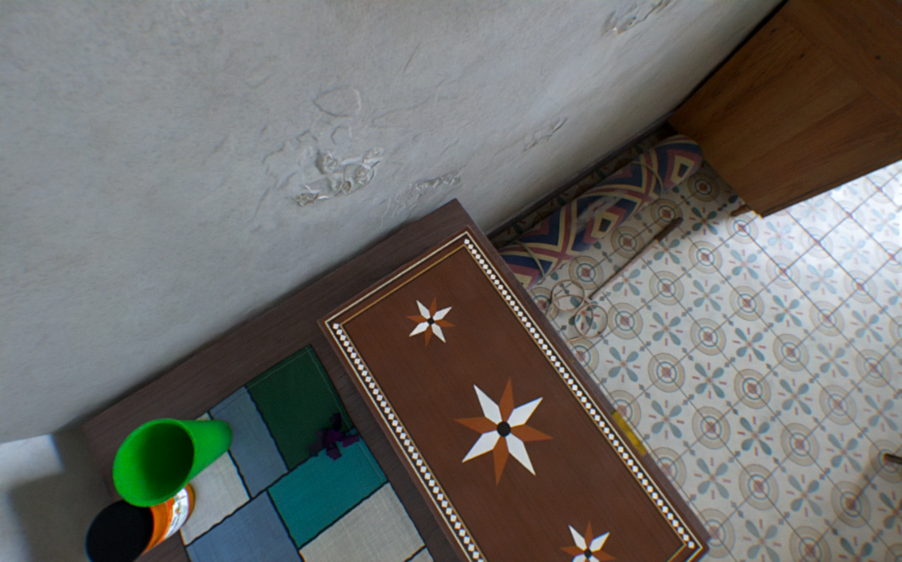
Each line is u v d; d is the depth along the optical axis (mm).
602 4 386
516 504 393
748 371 1085
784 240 1217
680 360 1083
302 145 294
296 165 311
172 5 166
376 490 450
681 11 533
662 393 1052
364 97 290
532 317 452
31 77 158
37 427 429
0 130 167
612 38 471
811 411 1063
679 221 1188
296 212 372
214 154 250
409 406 414
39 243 227
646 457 480
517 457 406
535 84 450
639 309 1121
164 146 223
